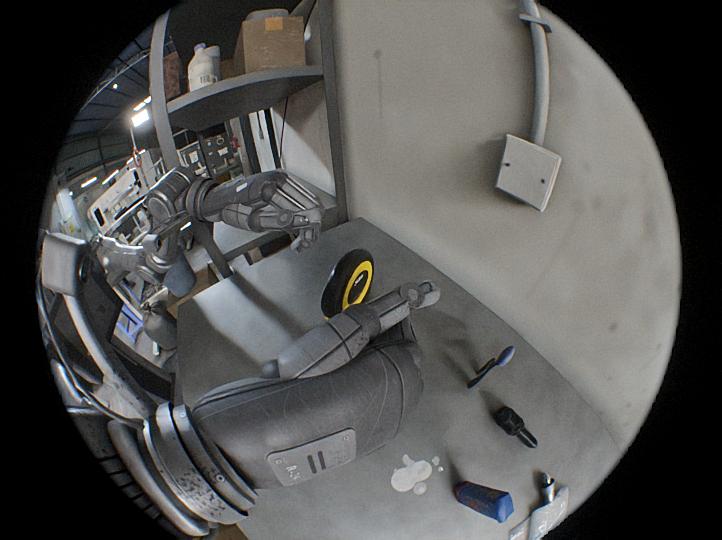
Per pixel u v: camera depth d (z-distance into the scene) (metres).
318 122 0.560
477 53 0.123
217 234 0.560
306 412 0.061
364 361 0.084
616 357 0.093
